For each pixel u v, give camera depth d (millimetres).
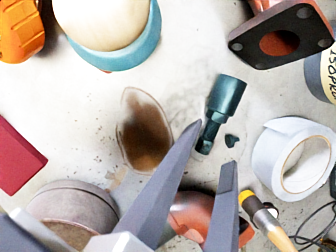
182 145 111
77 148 206
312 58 207
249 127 240
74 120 195
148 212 69
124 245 53
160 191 78
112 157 218
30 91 177
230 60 206
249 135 244
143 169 230
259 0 147
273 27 145
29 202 196
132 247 55
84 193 200
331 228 373
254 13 175
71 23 72
